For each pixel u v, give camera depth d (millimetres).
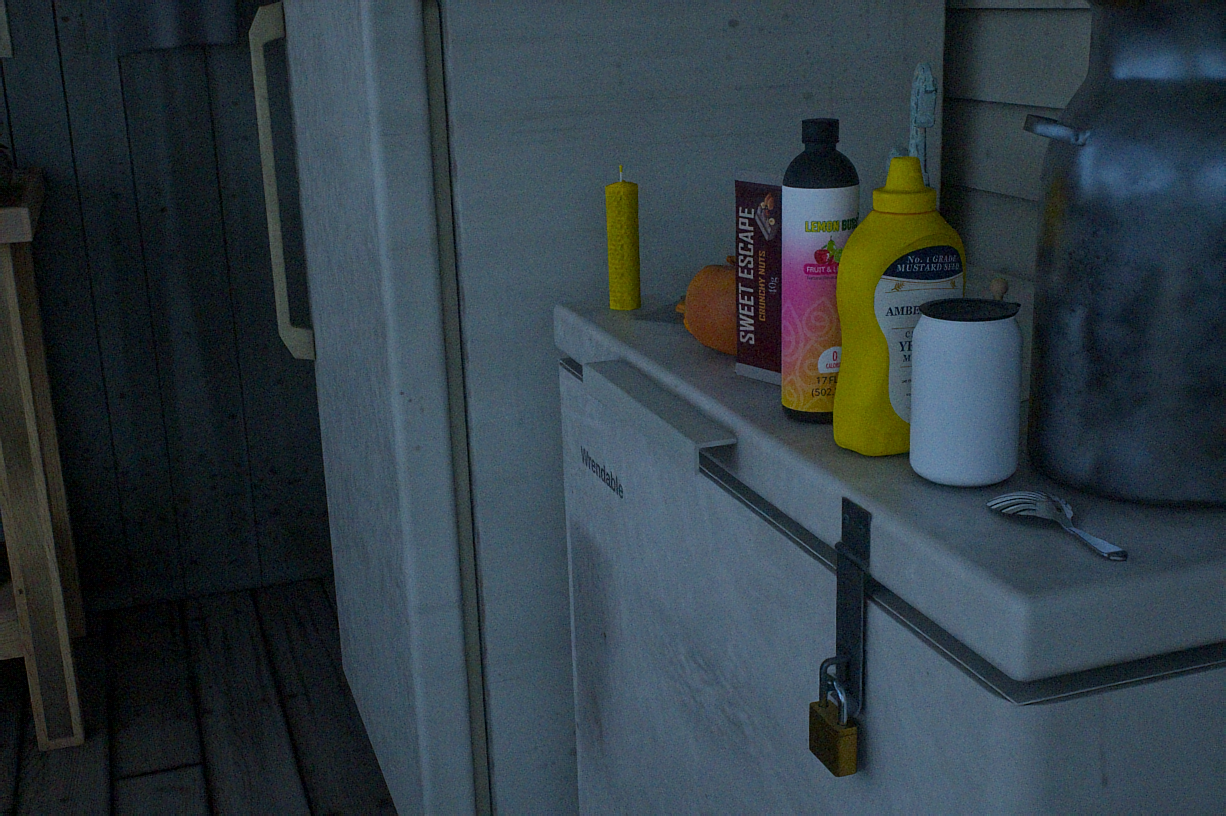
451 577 1603
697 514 1146
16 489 2236
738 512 1065
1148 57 805
